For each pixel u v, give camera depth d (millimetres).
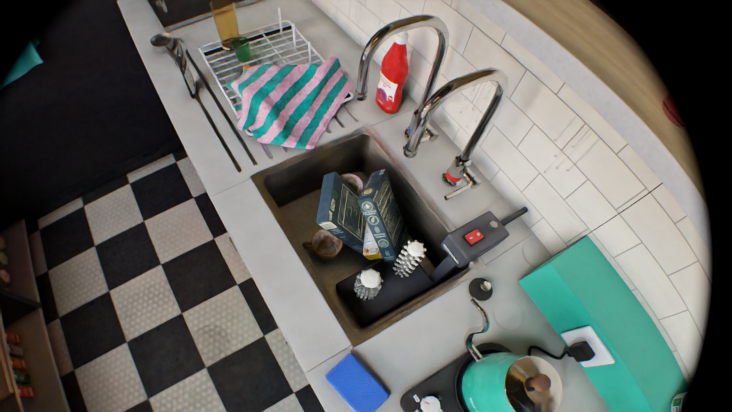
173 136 1836
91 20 1102
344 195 797
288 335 643
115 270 1639
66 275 1619
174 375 1461
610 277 585
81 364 1456
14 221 1609
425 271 872
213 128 831
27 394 1257
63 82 1244
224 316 1571
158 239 1711
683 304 477
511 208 769
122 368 1461
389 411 596
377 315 790
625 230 536
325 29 1004
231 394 1441
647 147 285
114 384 1432
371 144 854
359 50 967
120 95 1457
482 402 517
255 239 718
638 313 559
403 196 840
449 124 820
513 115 639
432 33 707
